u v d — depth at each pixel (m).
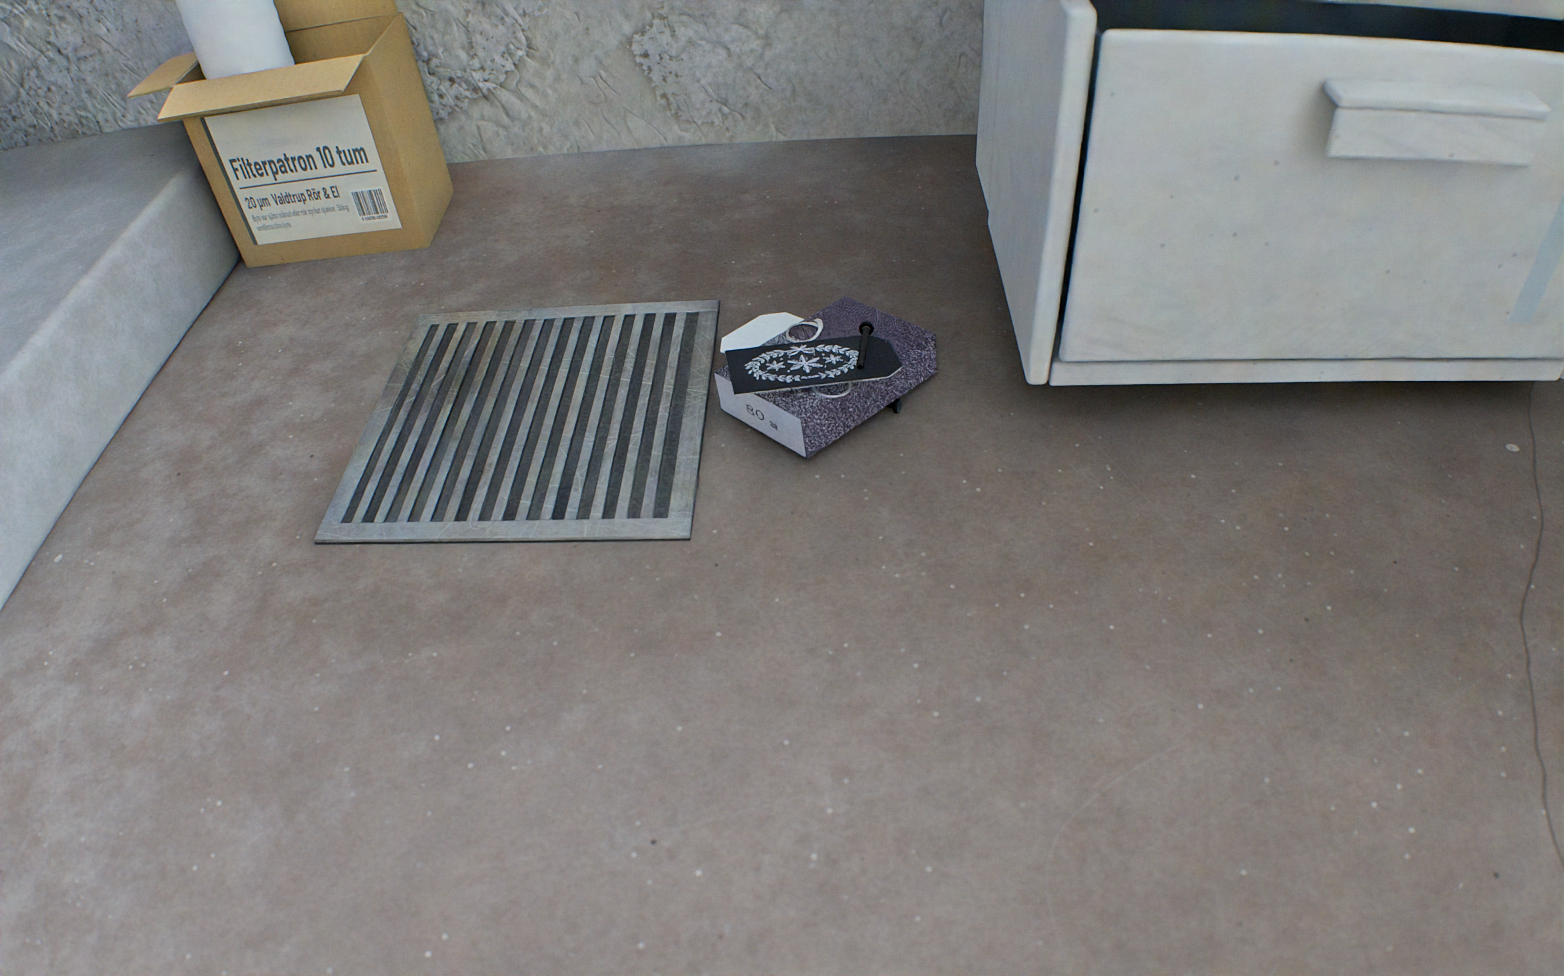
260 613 0.473
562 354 0.601
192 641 0.462
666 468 0.523
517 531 0.495
